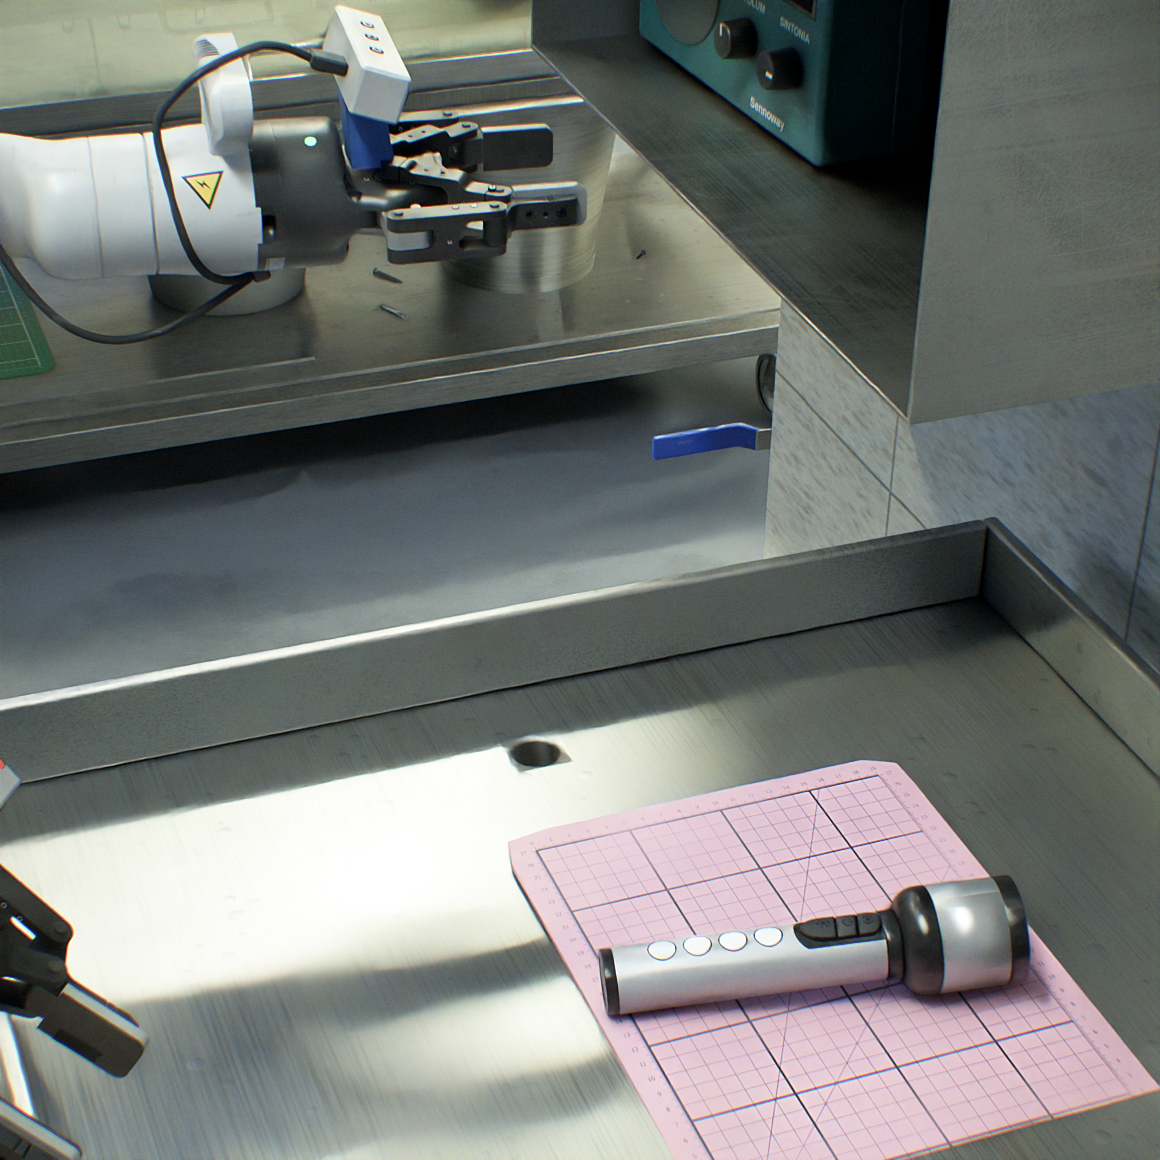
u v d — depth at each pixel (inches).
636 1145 41.51
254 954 45.60
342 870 47.80
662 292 125.35
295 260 48.04
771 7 55.92
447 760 51.02
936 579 56.16
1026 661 54.63
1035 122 43.49
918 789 50.10
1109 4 42.75
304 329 120.83
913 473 64.15
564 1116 42.08
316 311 122.55
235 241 47.20
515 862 47.80
